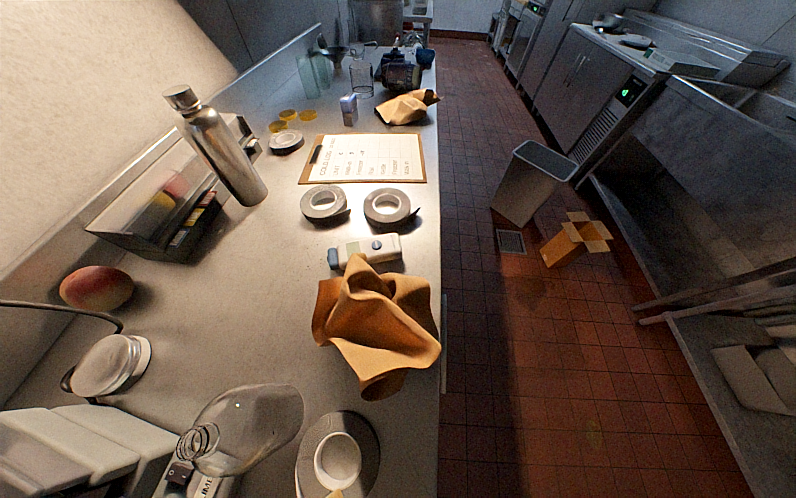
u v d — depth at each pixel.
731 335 0.962
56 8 0.256
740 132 0.799
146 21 0.361
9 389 0.241
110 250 0.345
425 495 0.215
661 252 1.248
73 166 0.299
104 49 0.312
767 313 0.993
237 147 0.347
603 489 0.819
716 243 1.224
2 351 0.235
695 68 1.055
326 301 0.303
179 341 0.292
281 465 0.225
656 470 0.845
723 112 0.853
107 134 0.335
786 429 0.751
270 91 0.728
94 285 0.270
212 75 0.519
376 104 0.680
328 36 1.155
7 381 0.239
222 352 0.287
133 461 0.170
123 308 0.315
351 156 0.515
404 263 0.367
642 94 1.194
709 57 1.109
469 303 1.274
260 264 0.363
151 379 0.264
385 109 0.604
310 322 0.314
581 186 1.787
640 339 1.155
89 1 0.285
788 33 0.954
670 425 0.932
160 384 0.262
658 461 0.861
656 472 0.841
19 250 0.255
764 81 1.026
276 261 0.366
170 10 0.396
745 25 1.107
